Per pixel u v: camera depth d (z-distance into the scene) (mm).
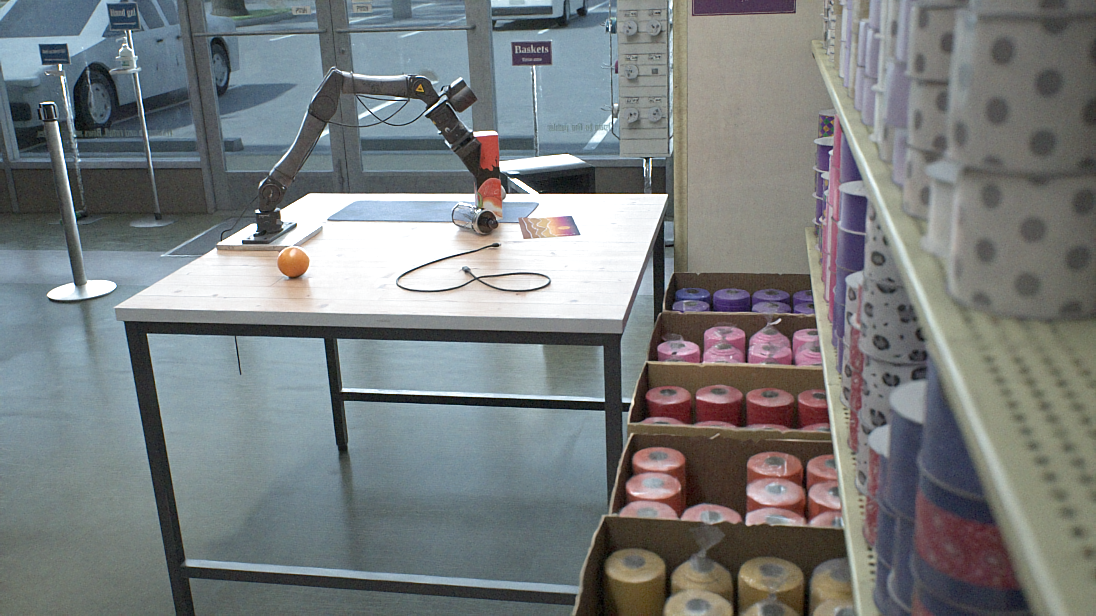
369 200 3235
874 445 1361
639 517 1620
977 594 899
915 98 1021
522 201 3156
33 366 4480
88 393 4178
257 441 3708
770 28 2752
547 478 3369
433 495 3295
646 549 1635
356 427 3783
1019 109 727
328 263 2620
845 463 1599
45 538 3145
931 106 1000
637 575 1559
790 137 2831
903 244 958
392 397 3507
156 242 6327
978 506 876
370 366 4326
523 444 3602
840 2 1993
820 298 2313
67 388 4235
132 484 3444
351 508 3239
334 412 3565
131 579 2920
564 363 4272
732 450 1902
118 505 3316
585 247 2662
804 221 2895
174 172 6921
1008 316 773
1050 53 709
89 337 4793
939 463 896
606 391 2222
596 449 3545
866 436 1484
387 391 3523
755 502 1726
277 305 2327
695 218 2947
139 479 3475
